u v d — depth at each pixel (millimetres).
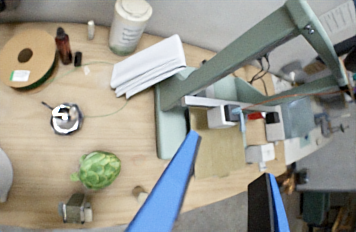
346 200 3185
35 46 327
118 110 481
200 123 494
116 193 424
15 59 292
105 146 441
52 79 394
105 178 339
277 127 755
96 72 470
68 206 265
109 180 349
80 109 426
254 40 188
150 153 503
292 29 140
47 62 342
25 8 310
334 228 2205
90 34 451
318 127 1393
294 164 2531
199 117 497
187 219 1420
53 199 333
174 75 407
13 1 238
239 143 560
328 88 340
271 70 981
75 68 429
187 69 577
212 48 736
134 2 362
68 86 419
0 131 287
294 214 2438
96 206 387
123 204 426
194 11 497
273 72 1012
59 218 325
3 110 301
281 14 147
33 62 321
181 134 508
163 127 484
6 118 304
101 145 436
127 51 502
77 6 393
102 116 455
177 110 520
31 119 347
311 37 144
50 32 408
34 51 325
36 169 328
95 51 480
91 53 472
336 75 245
